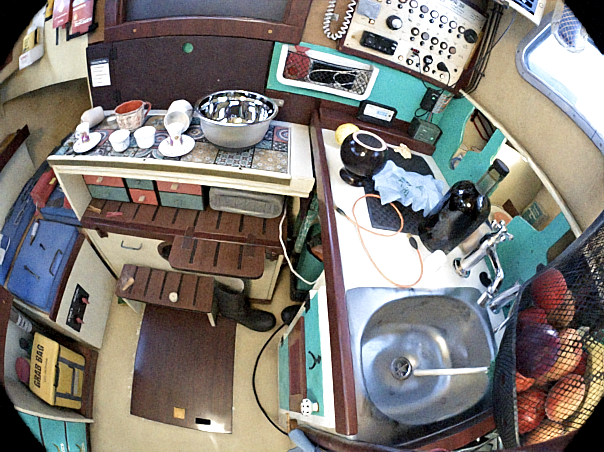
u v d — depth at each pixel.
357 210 0.601
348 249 0.522
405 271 0.519
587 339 0.107
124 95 0.684
